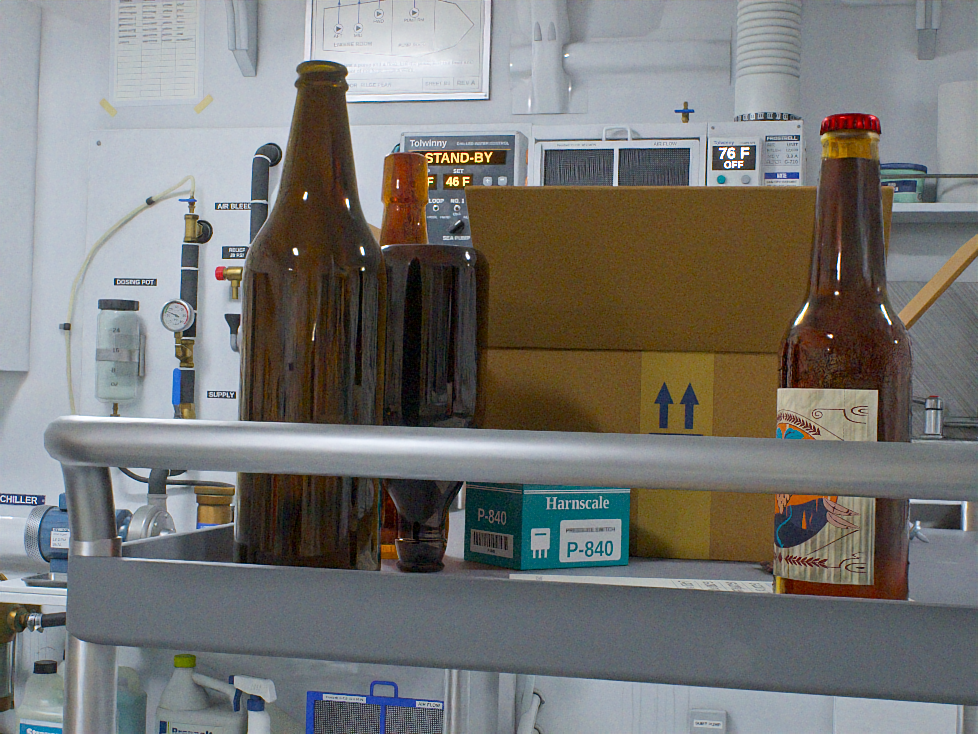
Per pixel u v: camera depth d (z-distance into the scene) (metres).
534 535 0.901
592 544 0.926
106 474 0.708
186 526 3.211
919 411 2.870
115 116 3.292
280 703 3.166
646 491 0.999
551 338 1.004
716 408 0.993
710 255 0.936
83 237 3.302
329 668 3.143
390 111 3.147
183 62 3.257
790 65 2.808
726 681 0.636
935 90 2.893
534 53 3.013
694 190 0.904
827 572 0.662
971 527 1.311
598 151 2.777
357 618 0.674
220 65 3.238
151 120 3.272
